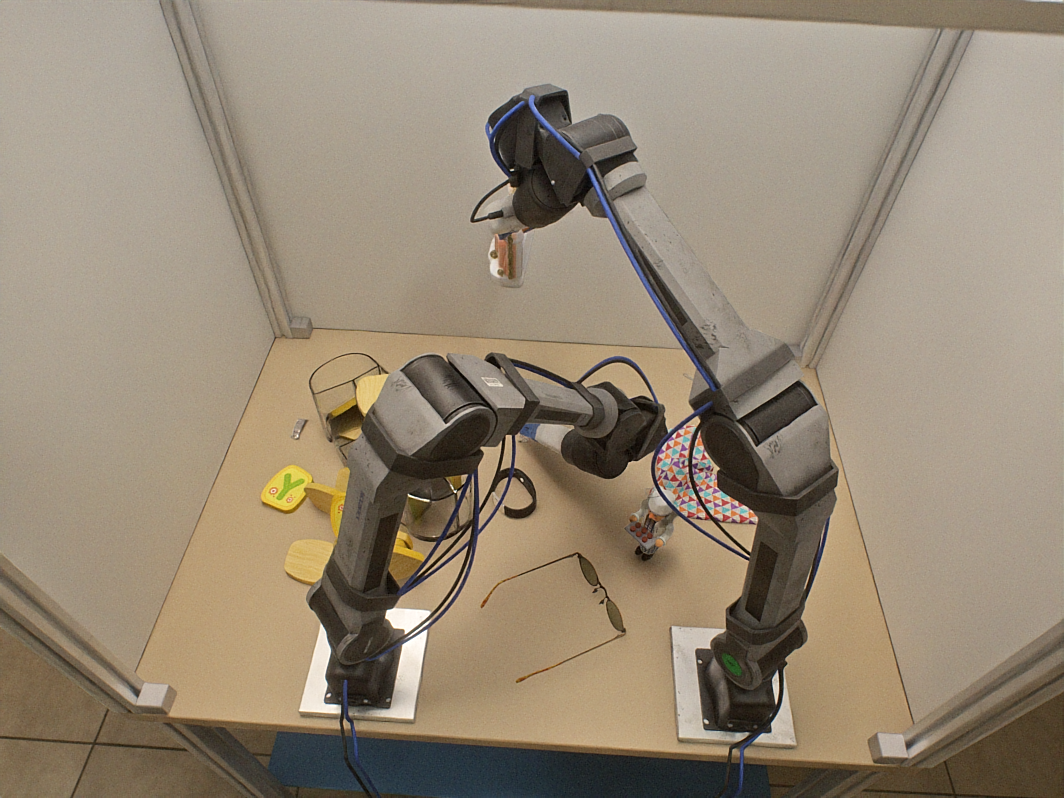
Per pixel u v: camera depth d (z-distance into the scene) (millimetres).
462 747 1300
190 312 926
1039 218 660
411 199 1026
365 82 899
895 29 814
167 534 901
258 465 1043
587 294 1142
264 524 979
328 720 813
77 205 694
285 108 931
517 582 931
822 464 577
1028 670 598
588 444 877
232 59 886
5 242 605
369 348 1206
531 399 647
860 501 1000
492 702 831
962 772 1503
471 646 874
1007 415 691
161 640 869
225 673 845
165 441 883
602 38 841
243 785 1130
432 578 932
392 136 953
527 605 911
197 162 920
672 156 951
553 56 861
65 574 709
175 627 881
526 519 994
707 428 580
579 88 889
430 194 1018
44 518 674
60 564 700
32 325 643
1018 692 609
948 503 783
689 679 842
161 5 812
